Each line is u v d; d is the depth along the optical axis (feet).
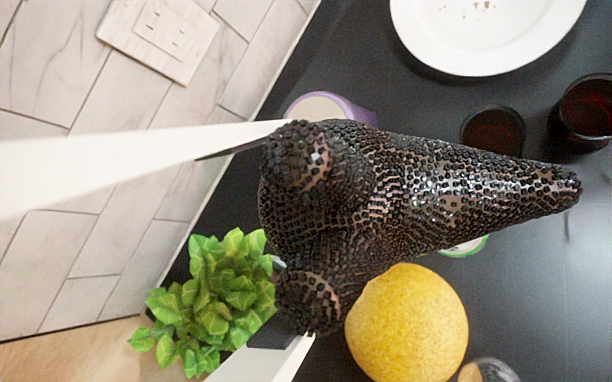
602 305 1.372
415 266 1.473
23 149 0.193
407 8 1.650
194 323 1.269
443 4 1.641
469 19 1.600
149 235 1.741
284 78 1.869
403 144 0.468
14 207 0.186
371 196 0.430
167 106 1.462
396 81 1.693
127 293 1.821
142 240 1.721
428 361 1.338
